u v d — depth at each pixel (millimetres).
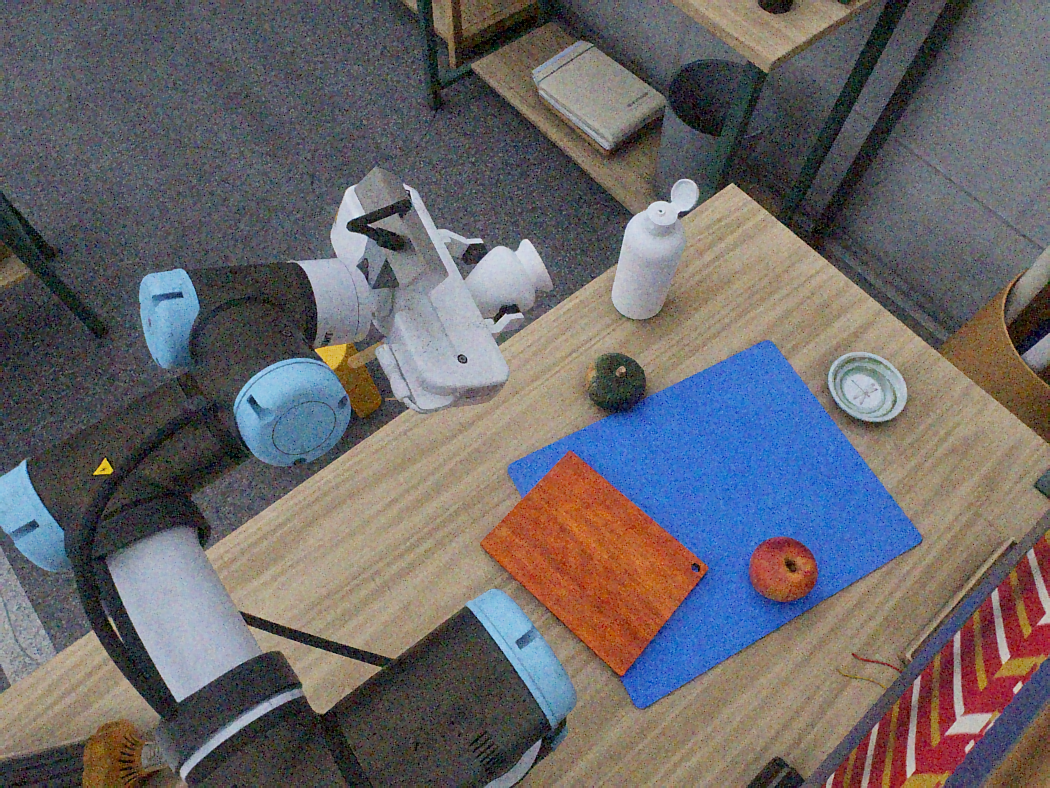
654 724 741
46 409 1802
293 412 400
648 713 746
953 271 1878
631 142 2123
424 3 1965
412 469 854
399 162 2193
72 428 1782
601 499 831
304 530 818
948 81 1609
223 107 2270
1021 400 1381
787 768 678
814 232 2040
